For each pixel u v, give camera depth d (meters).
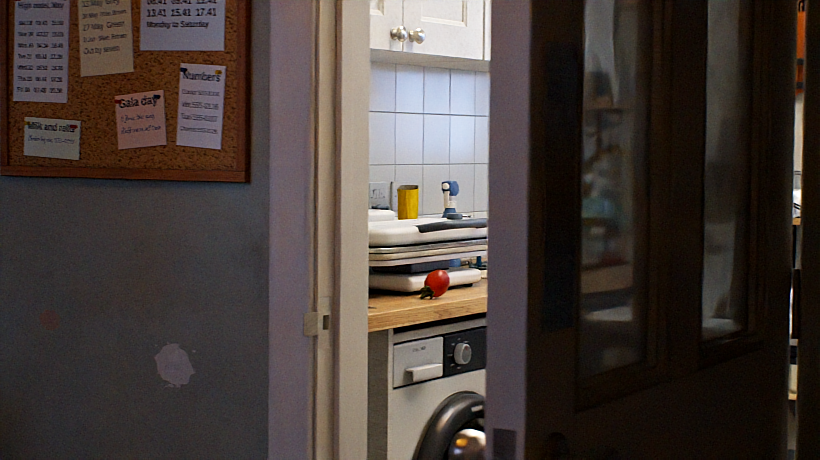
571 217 1.505
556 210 1.475
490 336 1.453
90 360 2.915
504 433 1.449
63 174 2.910
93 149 2.873
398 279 3.620
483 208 4.812
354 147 2.691
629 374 1.675
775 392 2.106
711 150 1.905
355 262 2.707
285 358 2.638
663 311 1.742
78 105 2.889
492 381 1.454
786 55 2.094
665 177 1.734
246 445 2.714
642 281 1.725
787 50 2.097
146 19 2.785
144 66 2.795
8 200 3.020
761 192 2.040
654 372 1.726
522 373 1.437
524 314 1.434
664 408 1.747
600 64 1.604
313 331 2.612
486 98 4.802
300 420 2.632
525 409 1.438
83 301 2.919
